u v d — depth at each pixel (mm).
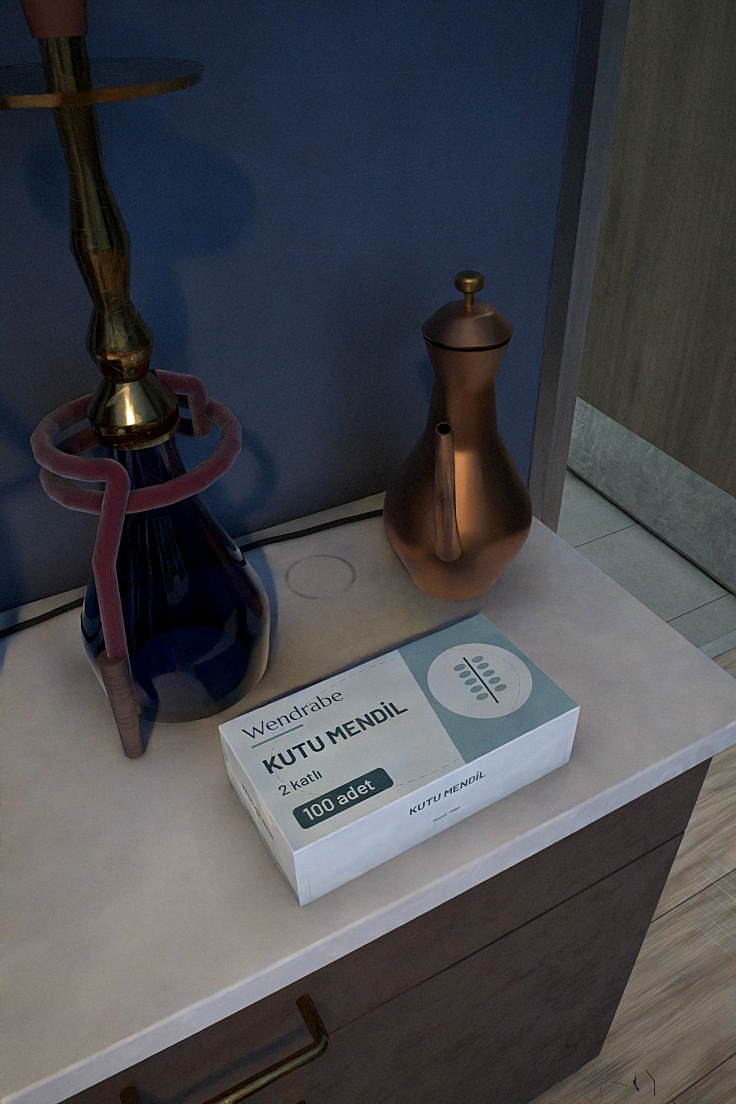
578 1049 1022
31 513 719
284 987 562
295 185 677
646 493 2153
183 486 520
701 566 2047
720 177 1666
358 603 752
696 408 1912
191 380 567
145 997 475
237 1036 568
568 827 584
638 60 1761
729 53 1560
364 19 632
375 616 738
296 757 539
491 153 748
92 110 435
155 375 549
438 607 746
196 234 660
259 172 658
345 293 753
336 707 573
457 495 677
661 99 1739
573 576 778
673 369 1942
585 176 811
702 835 1463
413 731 555
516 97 730
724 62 1576
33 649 710
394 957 619
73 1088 456
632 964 933
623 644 704
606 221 1997
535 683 588
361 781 523
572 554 805
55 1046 454
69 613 747
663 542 2156
